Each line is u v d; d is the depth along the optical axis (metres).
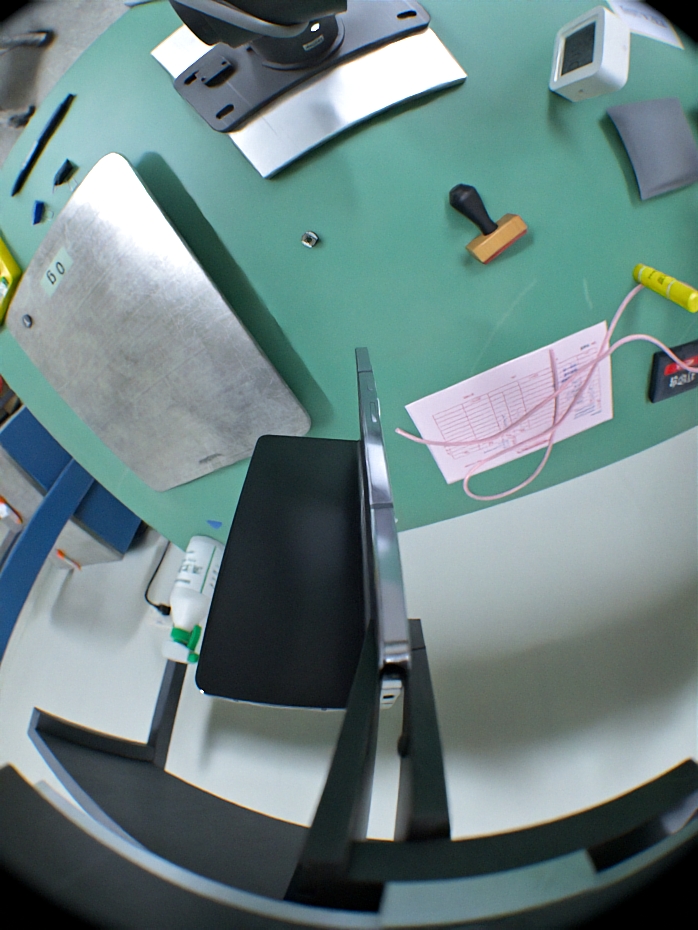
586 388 0.298
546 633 0.323
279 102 0.145
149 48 0.095
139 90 0.126
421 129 0.163
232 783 0.323
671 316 0.216
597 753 0.172
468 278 0.244
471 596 0.420
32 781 0.332
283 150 0.174
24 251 0.216
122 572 0.954
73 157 0.158
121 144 0.162
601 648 0.265
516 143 0.156
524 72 0.106
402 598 0.062
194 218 0.221
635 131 0.096
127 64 0.102
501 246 0.203
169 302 0.247
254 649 0.106
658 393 0.268
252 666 0.100
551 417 0.329
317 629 0.115
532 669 0.300
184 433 0.350
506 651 0.336
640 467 0.384
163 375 0.299
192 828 0.129
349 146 0.179
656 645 0.217
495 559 0.441
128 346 0.276
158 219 0.196
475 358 0.295
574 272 0.220
